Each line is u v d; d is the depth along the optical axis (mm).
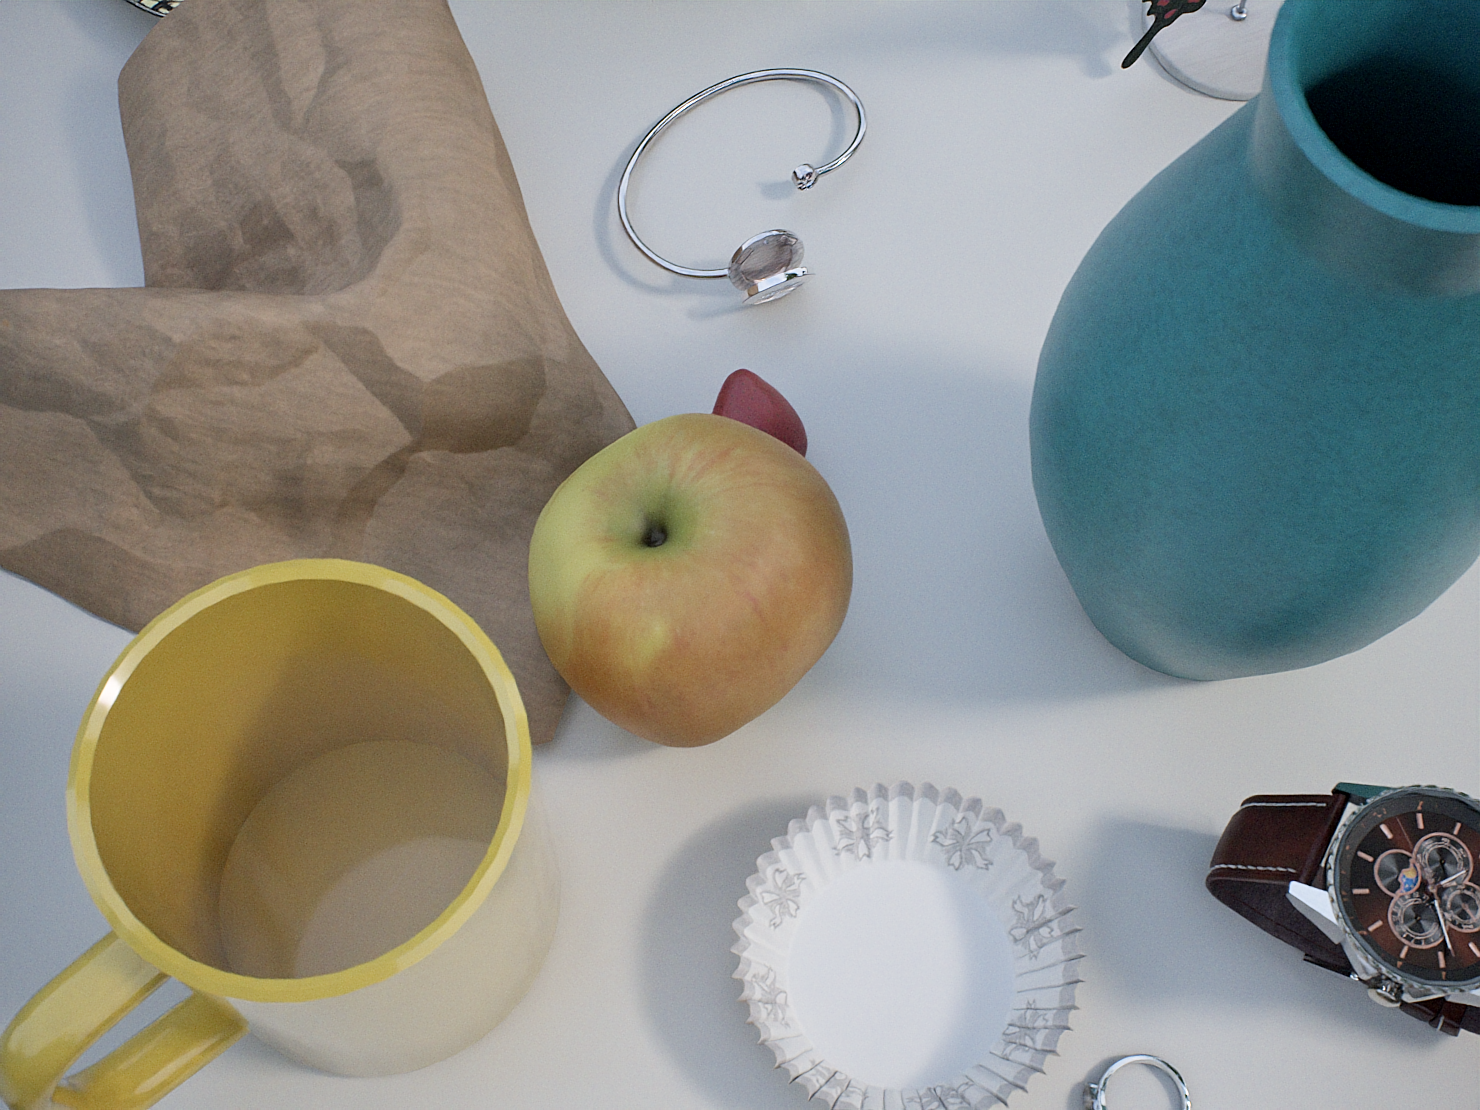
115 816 374
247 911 442
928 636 475
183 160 491
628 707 418
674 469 422
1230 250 336
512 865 361
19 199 520
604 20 543
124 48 538
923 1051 437
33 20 542
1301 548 365
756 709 429
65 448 458
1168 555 381
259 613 385
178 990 441
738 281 502
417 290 448
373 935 440
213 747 416
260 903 443
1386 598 380
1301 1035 440
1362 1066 437
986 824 440
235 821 445
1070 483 395
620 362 503
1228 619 389
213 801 429
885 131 530
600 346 505
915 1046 438
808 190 523
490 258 463
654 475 424
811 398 499
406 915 442
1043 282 513
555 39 541
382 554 476
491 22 543
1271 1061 438
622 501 425
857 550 484
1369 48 335
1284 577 372
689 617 406
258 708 419
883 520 487
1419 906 404
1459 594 481
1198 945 447
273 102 481
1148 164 527
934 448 494
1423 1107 434
